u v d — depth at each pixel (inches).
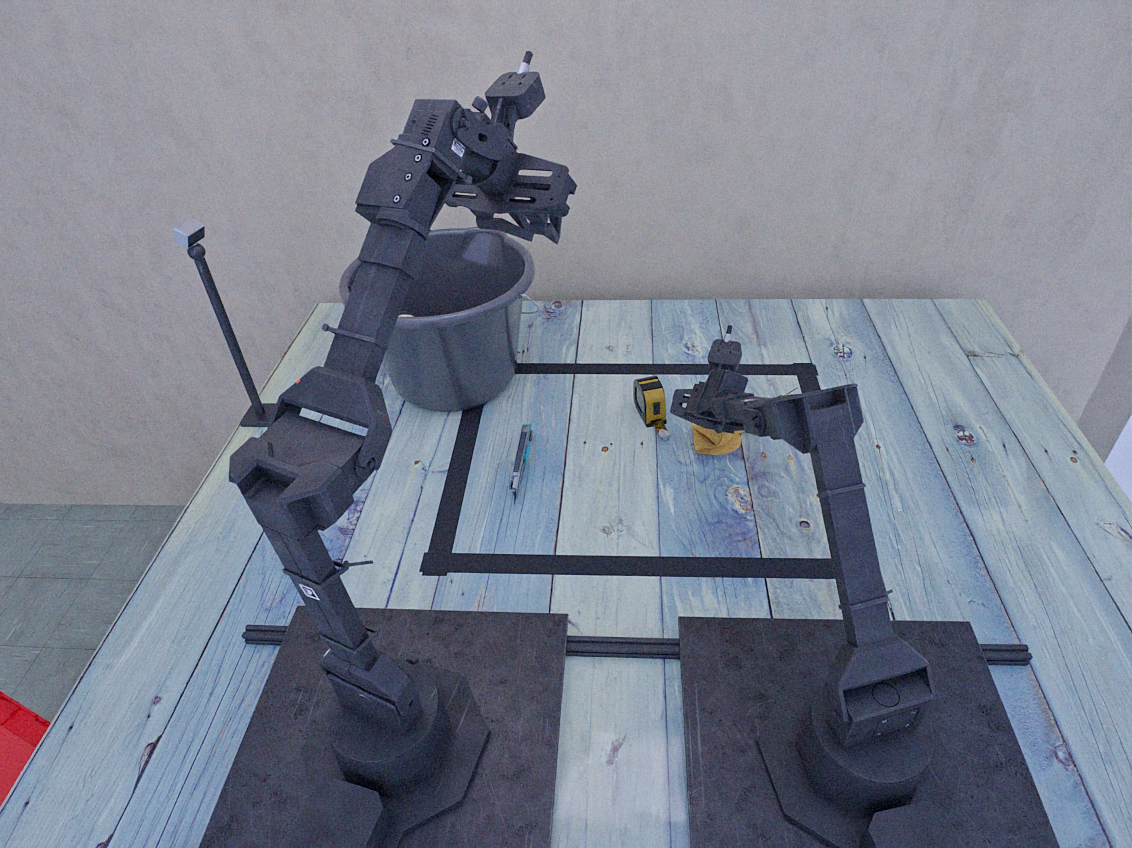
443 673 35.58
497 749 32.84
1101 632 36.91
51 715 68.05
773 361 56.84
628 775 32.67
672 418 52.05
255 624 39.96
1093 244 61.93
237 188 62.78
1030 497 44.47
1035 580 39.67
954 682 34.19
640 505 45.62
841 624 37.03
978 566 40.64
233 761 32.86
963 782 30.58
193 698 36.56
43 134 60.35
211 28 54.54
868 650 27.86
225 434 81.54
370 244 24.14
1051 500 44.18
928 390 53.14
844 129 57.09
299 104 57.96
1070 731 33.01
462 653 36.81
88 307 71.46
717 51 53.98
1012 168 58.22
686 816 31.16
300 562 23.52
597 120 57.70
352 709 31.16
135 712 36.06
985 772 30.84
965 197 60.00
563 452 49.79
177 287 69.50
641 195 61.48
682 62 54.61
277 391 56.89
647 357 58.05
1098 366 69.86
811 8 51.77
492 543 43.77
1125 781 31.08
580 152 59.41
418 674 32.39
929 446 48.49
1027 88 54.27
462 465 49.24
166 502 89.43
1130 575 39.54
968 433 49.30
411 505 46.56
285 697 35.29
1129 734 32.69
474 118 24.77
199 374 76.21
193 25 54.45
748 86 55.45
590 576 41.52
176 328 72.58
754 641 36.54
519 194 27.91
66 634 75.29
